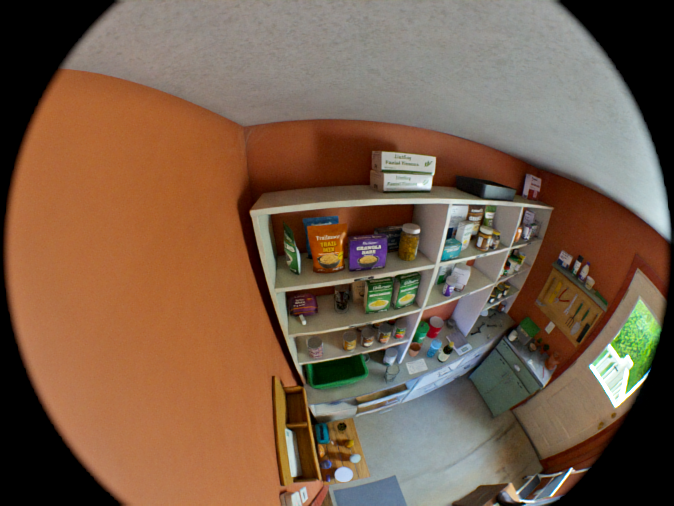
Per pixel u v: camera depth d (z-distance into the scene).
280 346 0.889
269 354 0.647
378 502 0.589
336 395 1.013
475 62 0.111
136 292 0.126
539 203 0.863
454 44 0.092
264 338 0.634
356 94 0.332
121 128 0.082
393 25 0.088
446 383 1.564
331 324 0.855
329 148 0.693
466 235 0.834
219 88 0.200
